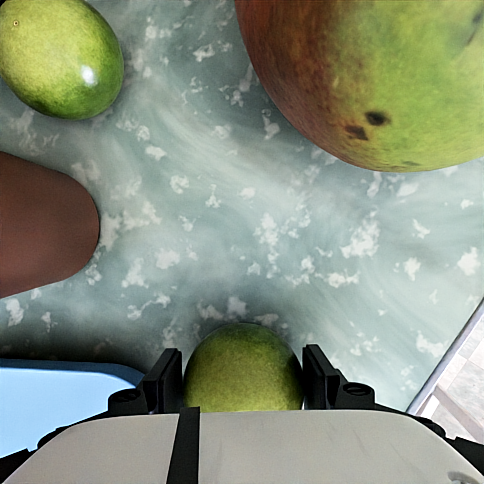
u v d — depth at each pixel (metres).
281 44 0.083
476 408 1.039
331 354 0.184
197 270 0.191
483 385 1.036
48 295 0.201
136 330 0.196
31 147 0.200
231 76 0.187
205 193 0.190
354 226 0.182
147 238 0.194
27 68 0.144
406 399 0.181
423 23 0.058
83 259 0.186
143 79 0.192
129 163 0.194
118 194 0.195
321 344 0.185
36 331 0.202
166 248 0.193
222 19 0.187
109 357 0.198
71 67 0.147
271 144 0.186
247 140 0.187
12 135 0.201
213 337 0.154
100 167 0.196
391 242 0.180
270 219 0.186
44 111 0.163
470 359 1.038
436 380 0.178
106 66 0.157
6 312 0.204
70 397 0.199
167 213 0.192
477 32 0.058
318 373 0.130
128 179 0.194
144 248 0.194
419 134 0.076
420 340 0.180
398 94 0.069
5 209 0.123
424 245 0.178
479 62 0.061
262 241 0.187
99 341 0.198
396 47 0.062
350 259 0.182
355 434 0.077
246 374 0.137
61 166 0.198
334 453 0.069
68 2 0.147
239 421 0.085
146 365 0.195
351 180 0.182
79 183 0.192
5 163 0.135
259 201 0.187
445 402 0.799
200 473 0.063
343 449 0.071
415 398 0.180
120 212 0.195
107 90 0.164
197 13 0.188
